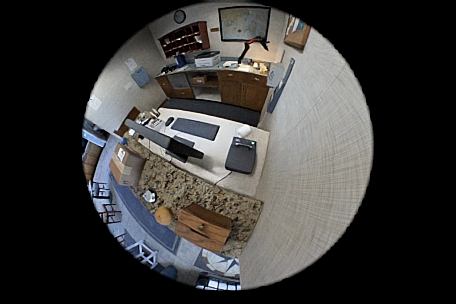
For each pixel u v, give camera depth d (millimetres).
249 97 1529
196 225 195
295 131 255
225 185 499
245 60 1244
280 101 507
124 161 264
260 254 129
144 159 382
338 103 79
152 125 657
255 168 528
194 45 1058
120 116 1101
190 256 763
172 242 870
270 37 694
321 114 132
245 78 1190
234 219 281
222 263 713
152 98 1798
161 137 231
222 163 553
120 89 862
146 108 1743
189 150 341
